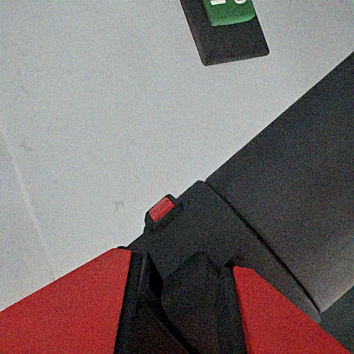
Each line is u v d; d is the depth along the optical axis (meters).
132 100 0.273
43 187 0.230
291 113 0.146
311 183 0.133
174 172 0.280
